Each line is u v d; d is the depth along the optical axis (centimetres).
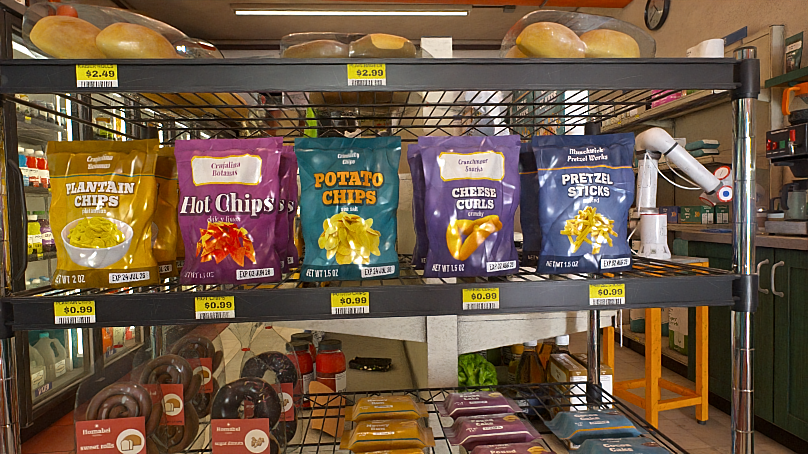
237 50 627.7
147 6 522.5
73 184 61.5
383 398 90.3
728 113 318.8
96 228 61.3
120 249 61.6
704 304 61.8
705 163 302.2
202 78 57.1
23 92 55.5
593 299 61.0
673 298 61.9
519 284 60.1
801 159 212.8
